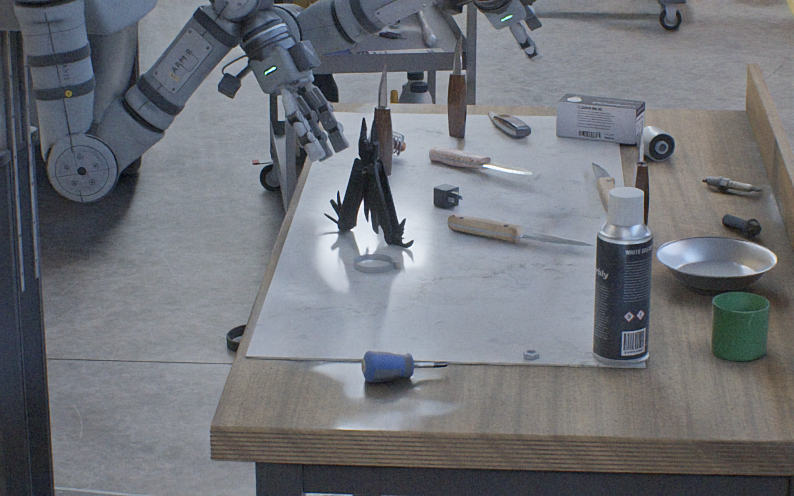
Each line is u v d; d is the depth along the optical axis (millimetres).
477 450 2266
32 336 3177
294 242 2832
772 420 2290
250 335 2525
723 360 2451
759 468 2252
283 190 5236
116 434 4315
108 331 4851
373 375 2375
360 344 2490
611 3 8025
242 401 2340
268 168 5801
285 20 3053
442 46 5253
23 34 2751
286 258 2772
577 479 2303
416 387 2377
